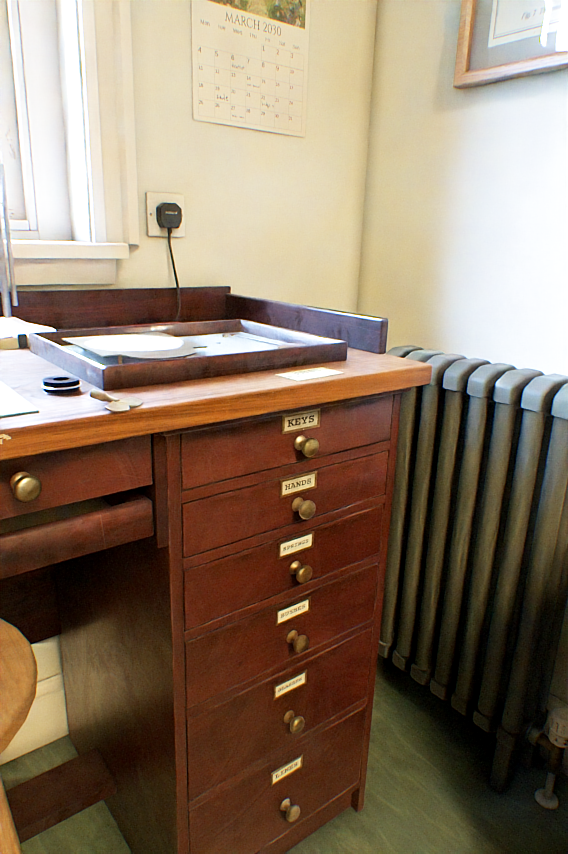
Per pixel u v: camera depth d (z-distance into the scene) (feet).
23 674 2.222
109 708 3.696
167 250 4.256
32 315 3.687
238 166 4.424
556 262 3.993
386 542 3.545
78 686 4.197
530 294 4.172
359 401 3.097
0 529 2.517
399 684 5.349
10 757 4.456
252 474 2.789
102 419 2.094
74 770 3.889
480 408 3.964
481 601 4.220
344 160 4.996
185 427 2.314
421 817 4.118
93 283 3.961
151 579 2.828
